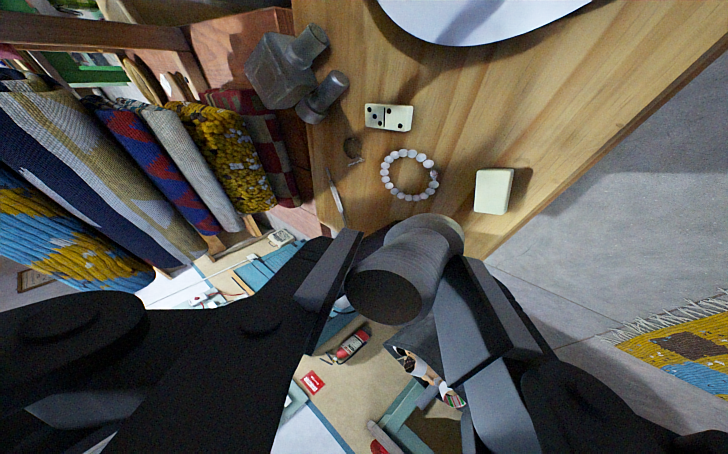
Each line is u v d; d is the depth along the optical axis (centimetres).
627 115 11.9
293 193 49.5
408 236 7.0
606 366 87.8
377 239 25.2
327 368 162.8
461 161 19.2
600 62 11.4
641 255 58.9
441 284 7.1
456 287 6.1
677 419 82.1
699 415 75.8
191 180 33.7
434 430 136.2
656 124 44.5
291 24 28.3
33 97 20.6
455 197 21.7
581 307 79.2
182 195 34.3
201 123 31.9
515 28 11.4
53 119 22.0
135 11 75.2
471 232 23.1
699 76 38.5
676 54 9.9
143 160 29.1
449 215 23.5
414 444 90.4
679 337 64.5
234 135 35.1
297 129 37.8
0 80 20.6
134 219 31.1
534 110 14.1
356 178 29.7
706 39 9.3
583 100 12.5
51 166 23.6
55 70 91.9
